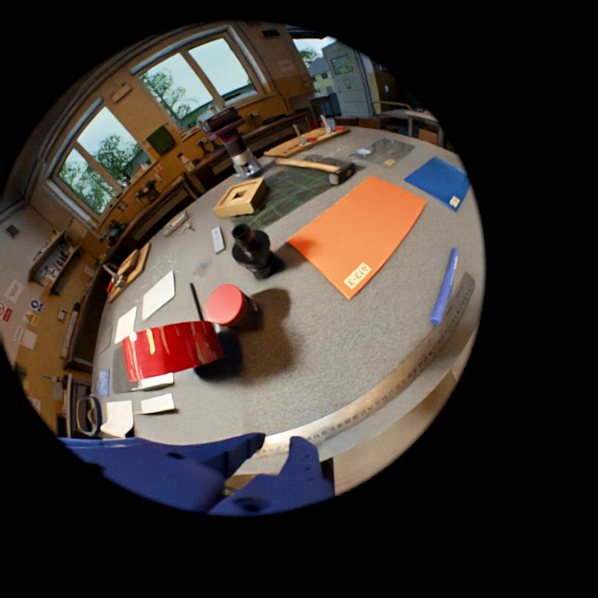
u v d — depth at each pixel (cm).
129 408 21.2
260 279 25.4
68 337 92.5
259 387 15.9
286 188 36.7
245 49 70.1
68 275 148.5
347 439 7.1
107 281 225.1
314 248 22.7
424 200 13.6
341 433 7.9
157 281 43.5
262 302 22.9
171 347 12.2
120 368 30.3
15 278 57.4
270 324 20.3
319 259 21.2
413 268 12.4
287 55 76.7
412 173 17.0
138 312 40.3
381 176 22.4
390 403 7.0
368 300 14.8
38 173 72.2
